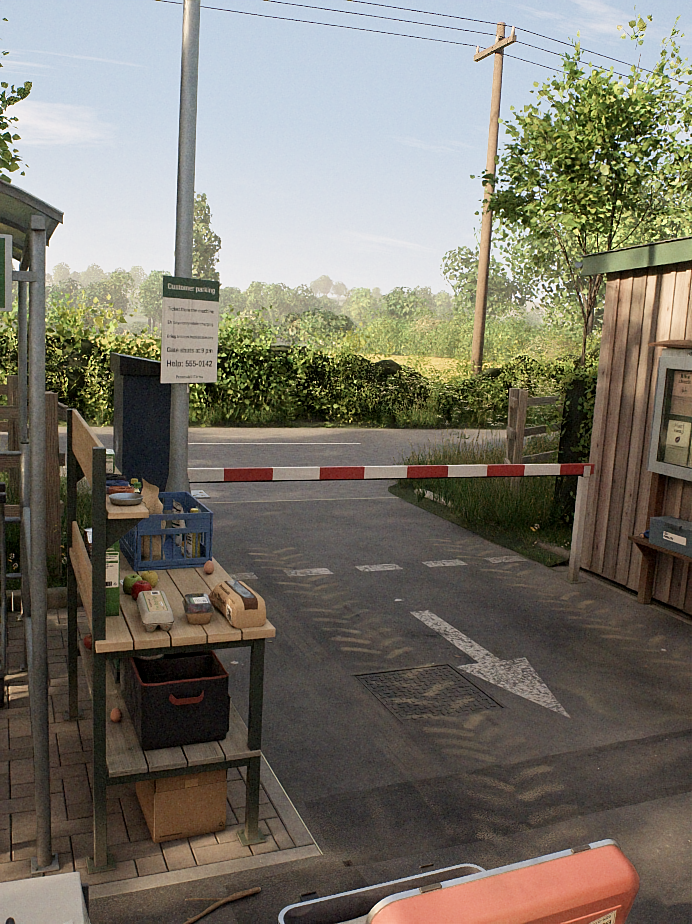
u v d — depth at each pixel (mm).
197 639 2690
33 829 2909
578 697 4293
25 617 4212
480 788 3361
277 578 6101
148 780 2936
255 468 5274
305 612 5393
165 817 2875
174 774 2776
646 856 2942
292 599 5641
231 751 2852
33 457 2470
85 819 2993
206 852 2846
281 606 5485
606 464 6429
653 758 3674
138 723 2870
